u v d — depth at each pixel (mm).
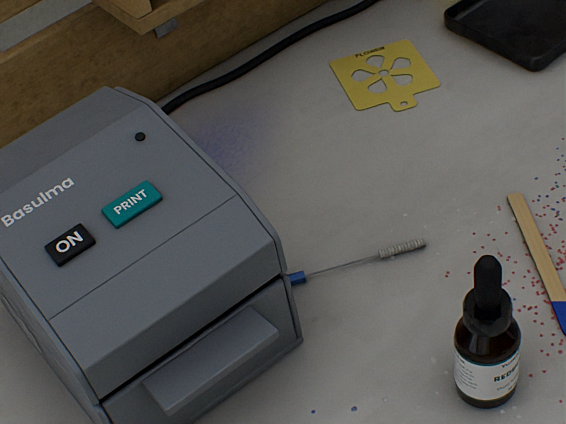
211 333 460
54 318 423
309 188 609
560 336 496
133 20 559
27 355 545
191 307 443
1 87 605
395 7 742
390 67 686
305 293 548
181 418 482
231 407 499
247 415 494
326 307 538
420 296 533
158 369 451
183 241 448
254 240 455
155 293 437
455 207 577
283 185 615
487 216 568
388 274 548
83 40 629
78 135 496
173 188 466
